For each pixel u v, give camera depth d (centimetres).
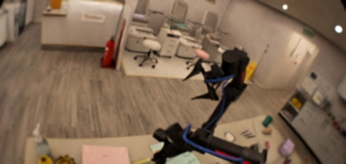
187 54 425.6
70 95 190.7
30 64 199.0
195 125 233.0
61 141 64.9
